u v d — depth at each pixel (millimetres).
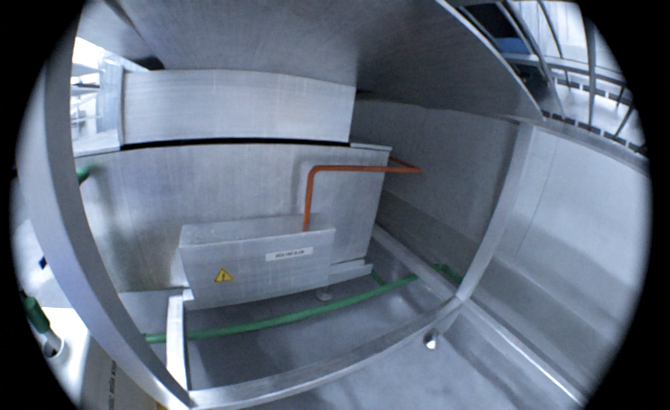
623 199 268
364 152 567
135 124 306
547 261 521
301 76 426
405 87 420
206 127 383
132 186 336
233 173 437
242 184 456
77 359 139
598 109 200
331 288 944
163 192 377
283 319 567
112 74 8347
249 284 464
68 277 92
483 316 520
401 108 1090
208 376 482
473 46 166
